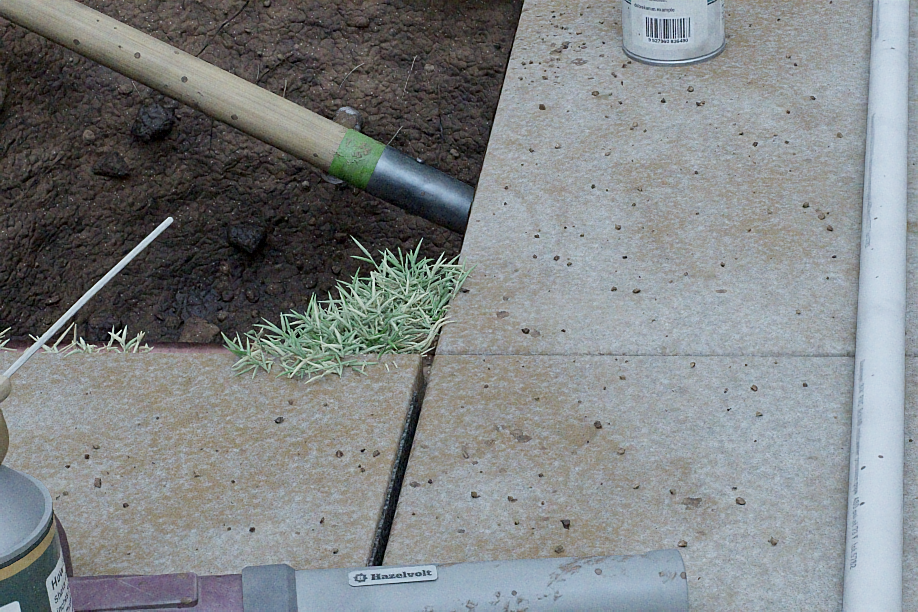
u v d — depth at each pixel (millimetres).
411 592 947
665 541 1038
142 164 1838
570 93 1508
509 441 1125
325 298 1888
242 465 1124
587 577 957
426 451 1123
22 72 1774
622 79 1523
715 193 1357
